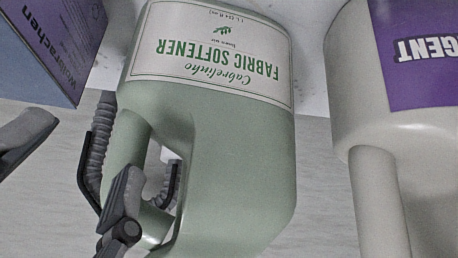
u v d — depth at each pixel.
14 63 0.125
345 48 0.155
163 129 0.158
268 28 0.176
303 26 0.191
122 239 0.094
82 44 0.165
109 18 0.200
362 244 0.125
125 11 0.192
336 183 0.428
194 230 0.121
